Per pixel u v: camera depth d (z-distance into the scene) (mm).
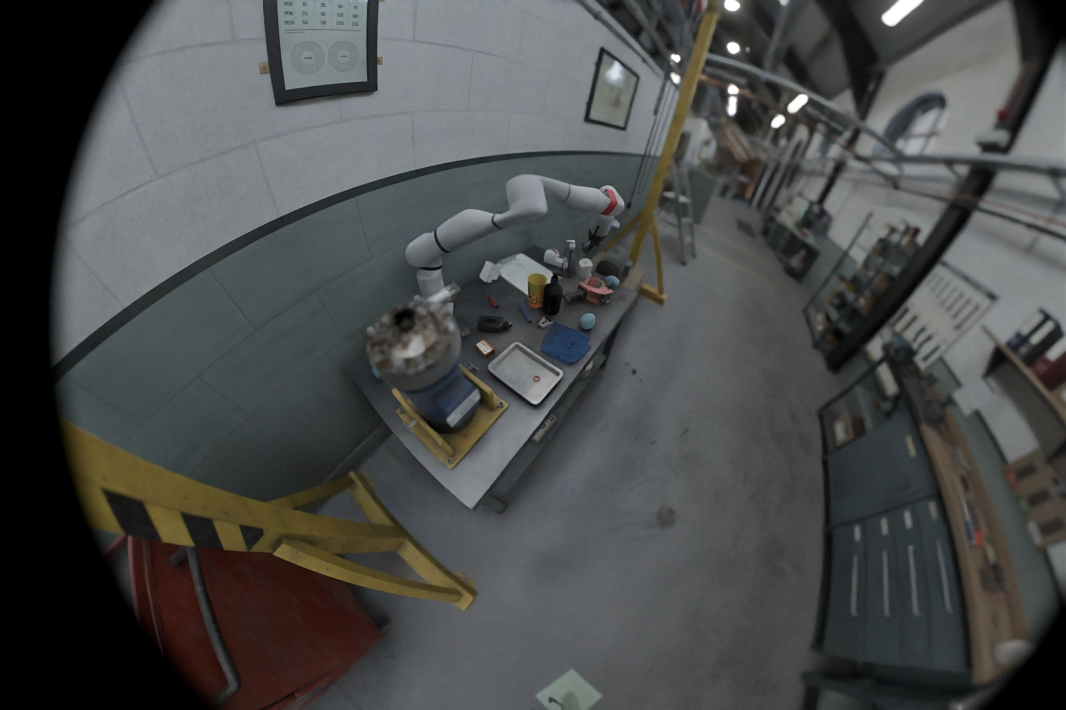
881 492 693
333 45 174
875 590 362
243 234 218
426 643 372
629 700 328
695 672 417
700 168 5167
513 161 989
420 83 431
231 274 215
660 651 509
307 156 290
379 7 186
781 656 401
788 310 3007
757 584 736
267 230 274
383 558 566
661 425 1428
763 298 3026
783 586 705
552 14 560
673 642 541
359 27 188
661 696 338
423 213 736
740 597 692
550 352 873
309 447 532
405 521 726
